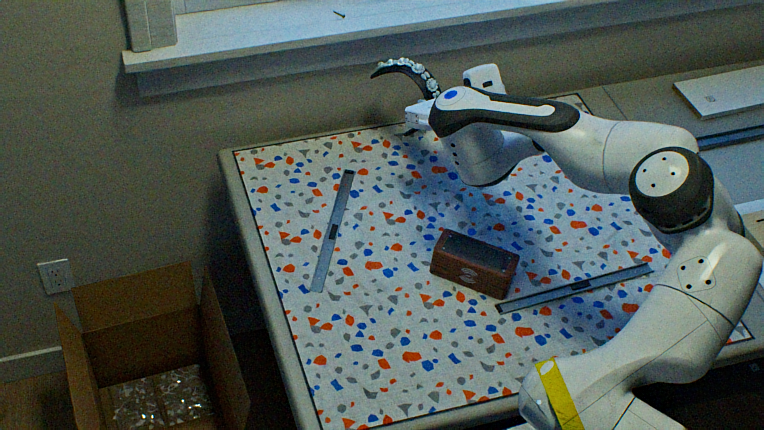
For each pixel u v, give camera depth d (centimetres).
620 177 127.5
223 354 203.6
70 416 229.8
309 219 176.5
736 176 187.8
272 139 196.5
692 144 123.7
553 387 112.3
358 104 195.5
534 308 163.6
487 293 164.8
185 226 210.4
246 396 188.7
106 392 233.7
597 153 128.9
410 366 154.7
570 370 112.9
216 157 196.1
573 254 172.4
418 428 147.5
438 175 185.5
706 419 234.2
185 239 213.9
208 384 236.1
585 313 163.2
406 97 197.9
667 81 207.9
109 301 210.9
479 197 181.7
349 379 152.7
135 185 195.9
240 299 238.1
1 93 168.3
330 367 154.1
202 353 237.2
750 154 192.3
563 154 132.4
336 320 160.7
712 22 206.1
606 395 110.1
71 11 159.2
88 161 187.0
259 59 176.7
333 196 180.8
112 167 190.1
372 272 168.1
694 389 236.1
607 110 200.6
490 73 155.9
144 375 236.2
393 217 177.4
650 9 195.4
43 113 174.5
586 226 177.2
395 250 171.8
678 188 112.0
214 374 225.1
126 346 223.9
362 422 147.3
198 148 192.6
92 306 210.2
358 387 151.7
